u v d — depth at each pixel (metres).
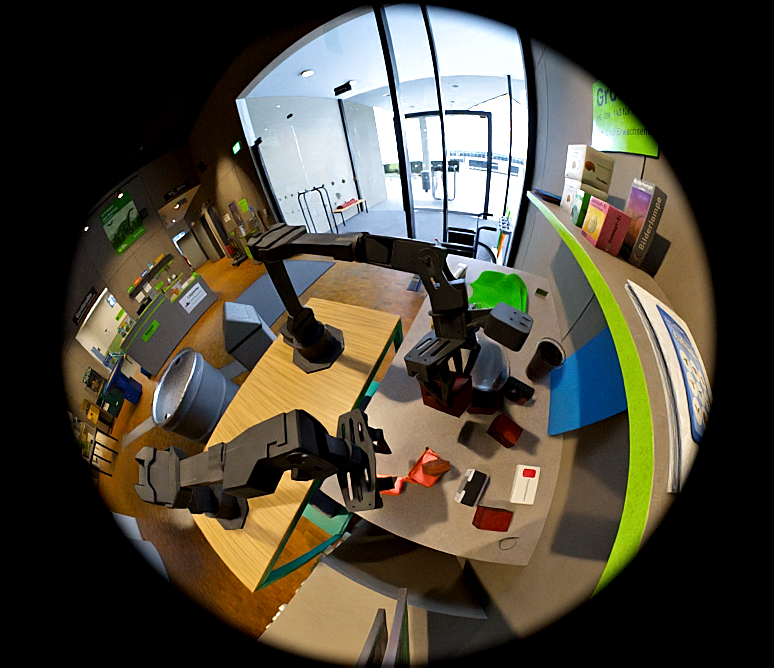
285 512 0.321
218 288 3.619
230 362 1.910
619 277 0.124
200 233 4.688
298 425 0.152
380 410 0.506
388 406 0.511
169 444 1.151
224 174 2.285
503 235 2.074
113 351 2.613
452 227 1.674
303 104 1.864
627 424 0.144
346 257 0.247
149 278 2.353
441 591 0.213
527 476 0.307
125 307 1.767
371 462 0.210
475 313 0.206
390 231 3.606
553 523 0.194
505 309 0.182
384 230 3.691
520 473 0.317
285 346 0.694
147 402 1.582
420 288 2.241
